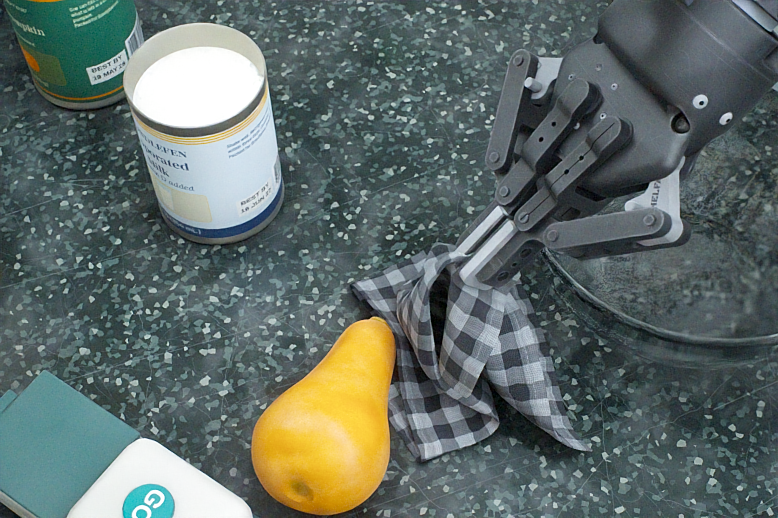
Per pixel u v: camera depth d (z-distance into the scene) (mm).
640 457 637
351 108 775
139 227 727
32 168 754
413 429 640
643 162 521
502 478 633
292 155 755
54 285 706
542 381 609
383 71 791
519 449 641
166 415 658
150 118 631
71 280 708
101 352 680
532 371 610
